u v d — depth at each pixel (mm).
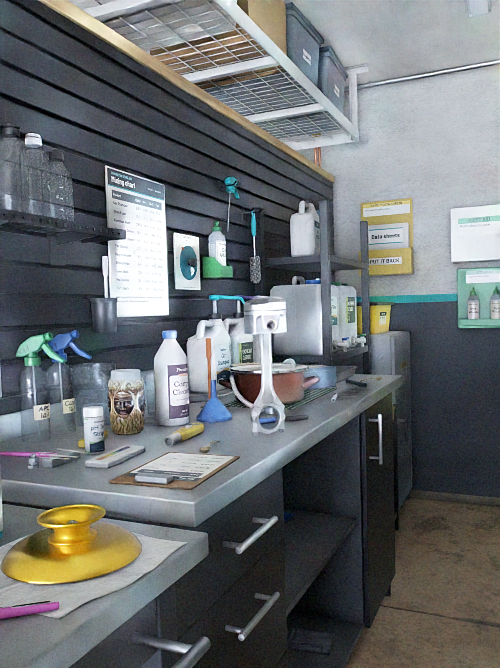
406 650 2076
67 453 1151
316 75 2856
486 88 3413
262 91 2715
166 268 2008
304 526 1962
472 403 3535
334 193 3807
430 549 2923
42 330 1499
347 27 2910
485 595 2448
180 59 2354
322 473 2077
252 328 1305
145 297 1895
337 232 3812
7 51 1404
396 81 3577
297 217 2630
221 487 965
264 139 2782
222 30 2120
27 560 693
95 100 1693
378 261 3631
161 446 1260
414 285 3635
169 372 1462
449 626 2222
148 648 748
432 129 3544
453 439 3591
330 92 3063
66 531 728
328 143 3496
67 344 1418
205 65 2418
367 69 3376
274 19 2389
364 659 2030
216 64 2411
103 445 1214
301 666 1818
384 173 3672
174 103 2078
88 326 1680
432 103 3536
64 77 1578
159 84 1993
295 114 2935
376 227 3640
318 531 1915
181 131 2119
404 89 3597
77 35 1626
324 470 2073
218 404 1533
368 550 2039
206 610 1007
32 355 1342
